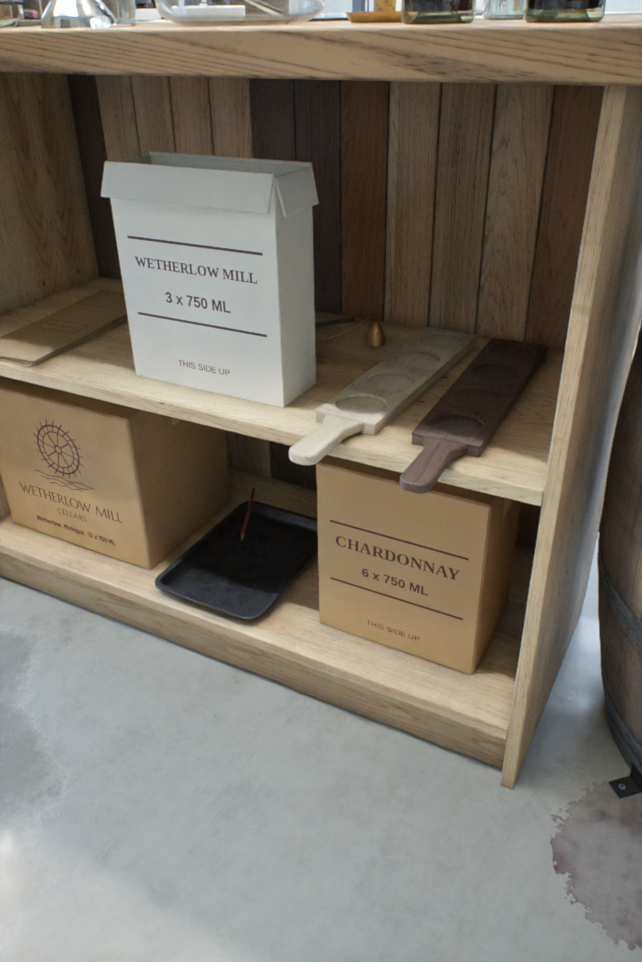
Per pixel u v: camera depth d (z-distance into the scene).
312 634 1.316
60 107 1.529
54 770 1.233
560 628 1.258
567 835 1.123
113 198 1.109
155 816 1.160
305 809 1.166
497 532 1.144
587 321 0.816
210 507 1.604
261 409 1.134
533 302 1.301
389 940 1.000
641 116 0.810
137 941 1.004
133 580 1.449
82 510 1.485
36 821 1.156
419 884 1.063
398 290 1.405
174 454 1.452
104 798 1.188
